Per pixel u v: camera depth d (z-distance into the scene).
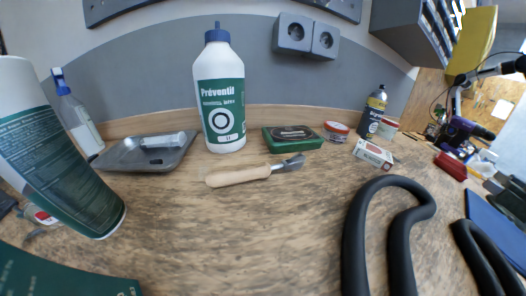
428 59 0.155
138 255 0.057
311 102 0.311
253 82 0.261
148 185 0.130
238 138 0.208
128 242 0.063
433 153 0.228
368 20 0.178
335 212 0.114
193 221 0.102
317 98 0.306
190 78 0.228
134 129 0.239
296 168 0.178
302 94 0.295
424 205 0.077
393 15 0.116
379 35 0.188
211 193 0.137
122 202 0.088
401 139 0.321
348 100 0.322
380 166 0.175
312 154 0.220
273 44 0.208
